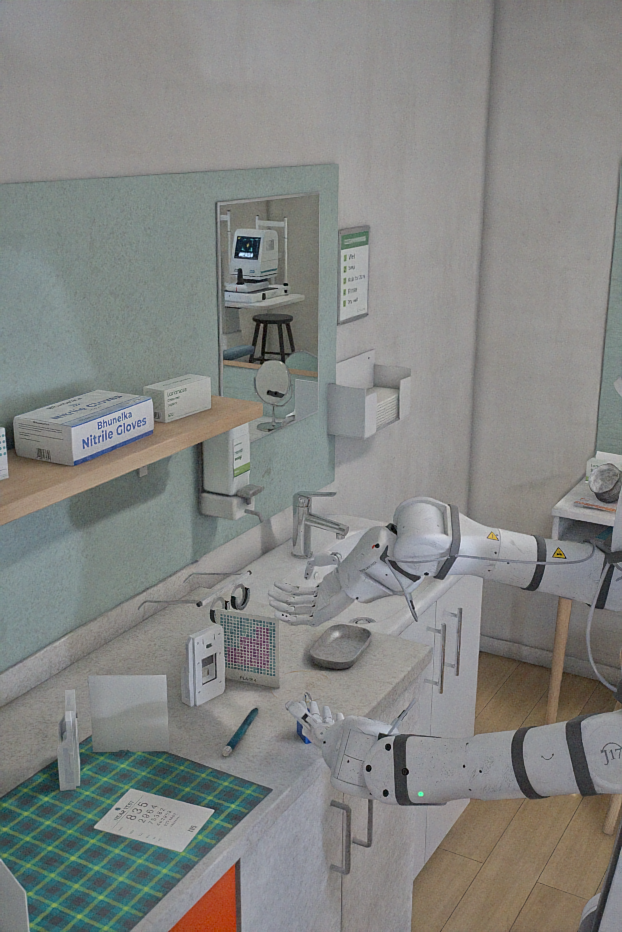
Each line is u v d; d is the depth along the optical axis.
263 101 2.263
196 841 1.491
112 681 1.663
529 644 3.780
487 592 3.809
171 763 1.672
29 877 1.418
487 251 3.479
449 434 3.498
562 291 3.391
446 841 2.845
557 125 3.265
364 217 2.743
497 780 1.283
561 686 3.632
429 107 2.978
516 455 3.616
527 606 3.744
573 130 3.246
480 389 3.618
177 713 1.815
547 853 2.800
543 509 3.619
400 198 2.908
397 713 2.002
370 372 2.901
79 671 1.952
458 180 3.236
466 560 1.578
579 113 3.224
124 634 2.093
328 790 1.784
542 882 2.693
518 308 3.478
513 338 3.513
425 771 1.334
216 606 2.217
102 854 1.464
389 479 3.137
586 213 3.291
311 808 1.737
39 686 1.899
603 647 3.642
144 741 1.697
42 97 1.717
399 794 1.341
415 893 2.652
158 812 1.550
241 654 1.903
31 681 1.885
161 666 1.971
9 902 1.245
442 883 2.688
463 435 3.612
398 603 2.604
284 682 1.918
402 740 1.358
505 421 3.603
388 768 1.362
